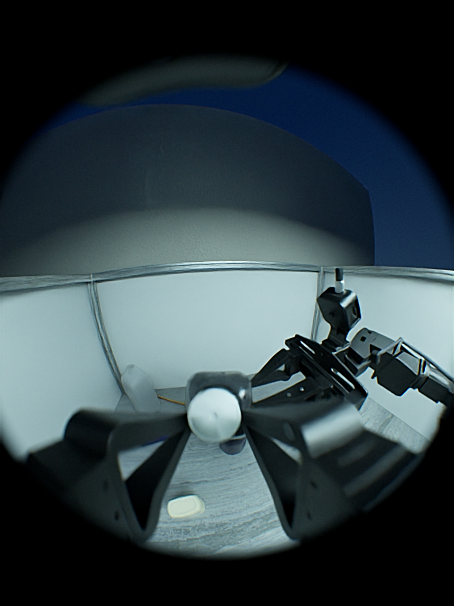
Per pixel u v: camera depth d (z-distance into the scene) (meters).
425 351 0.174
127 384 0.385
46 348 0.205
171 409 0.497
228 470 0.255
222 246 0.699
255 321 0.650
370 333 0.139
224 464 0.276
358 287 0.466
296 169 0.676
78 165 0.351
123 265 0.594
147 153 0.459
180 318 0.564
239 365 0.691
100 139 0.334
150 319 0.535
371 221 1.034
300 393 0.112
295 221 0.768
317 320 0.726
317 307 0.714
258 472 0.239
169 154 0.493
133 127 0.368
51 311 0.238
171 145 0.475
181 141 0.479
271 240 0.758
